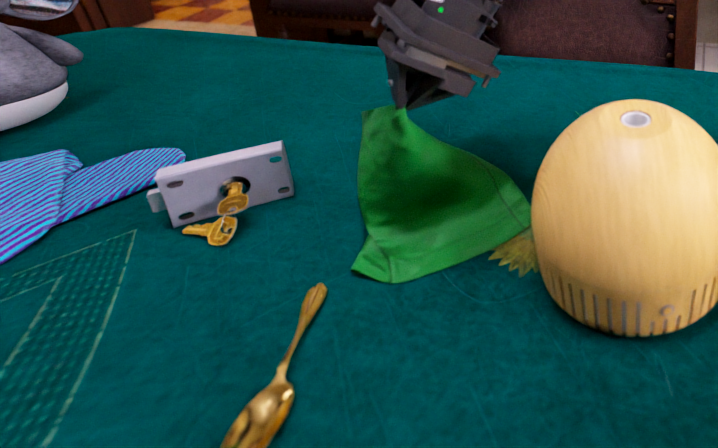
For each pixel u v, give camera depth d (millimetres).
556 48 962
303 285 504
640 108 489
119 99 816
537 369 431
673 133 457
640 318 436
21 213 594
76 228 590
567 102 799
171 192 558
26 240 574
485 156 684
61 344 482
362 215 549
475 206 576
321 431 394
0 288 541
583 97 811
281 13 2067
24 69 737
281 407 407
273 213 591
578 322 470
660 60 948
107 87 850
